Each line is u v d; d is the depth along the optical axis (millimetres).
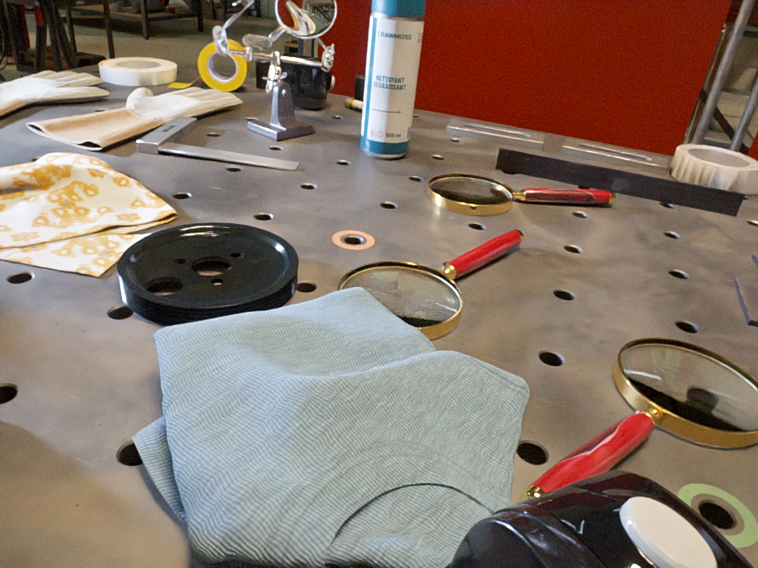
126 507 281
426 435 314
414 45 707
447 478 289
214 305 405
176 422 287
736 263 587
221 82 1022
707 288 534
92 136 745
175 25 7443
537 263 548
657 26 1615
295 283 463
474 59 1837
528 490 291
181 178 657
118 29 6795
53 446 310
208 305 404
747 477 333
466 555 202
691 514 194
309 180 685
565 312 475
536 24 1727
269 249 496
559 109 1807
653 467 334
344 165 742
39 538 263
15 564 251
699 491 321
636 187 729
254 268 466
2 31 4345
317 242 547
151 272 447
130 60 1082
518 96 1836
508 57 1797
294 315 389
